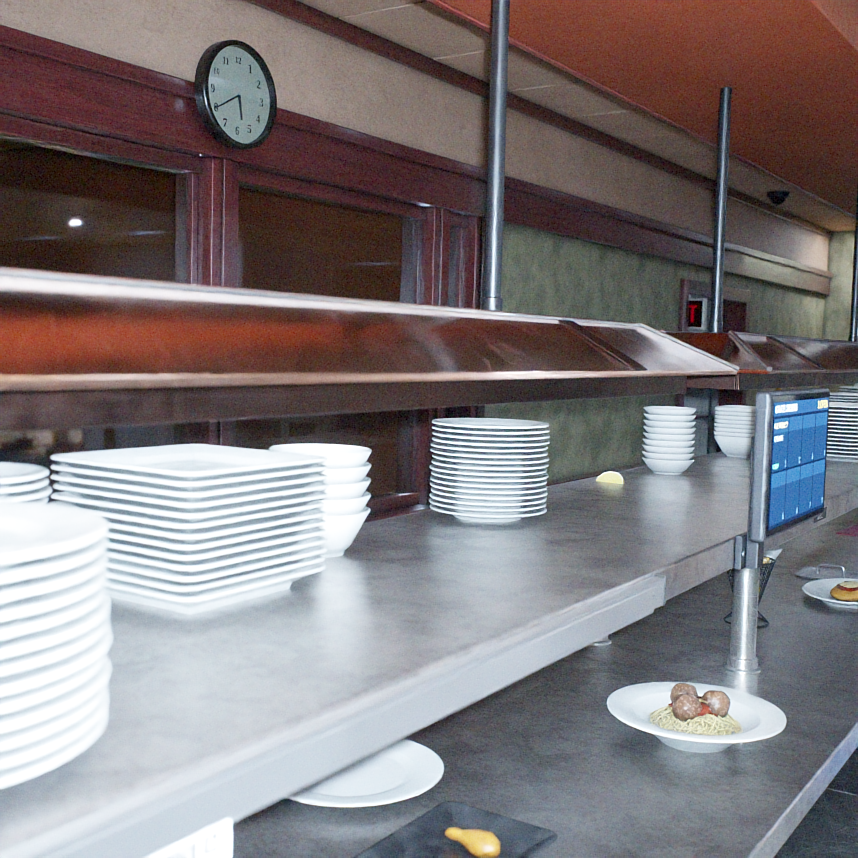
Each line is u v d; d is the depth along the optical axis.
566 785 1.539
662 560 1.486
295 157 3.672
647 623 2.475
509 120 4.924
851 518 4.187
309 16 3.699
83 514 0.795
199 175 3.411
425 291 4.477
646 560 1.483
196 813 0.712
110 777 0.701
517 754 1.652
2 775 0.650
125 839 0.662
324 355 1.005
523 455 1.842
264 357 0.930
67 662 0.693
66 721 0.682
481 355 1.250
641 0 1.926
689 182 6.856
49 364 0.736
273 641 1.031
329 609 1.161
